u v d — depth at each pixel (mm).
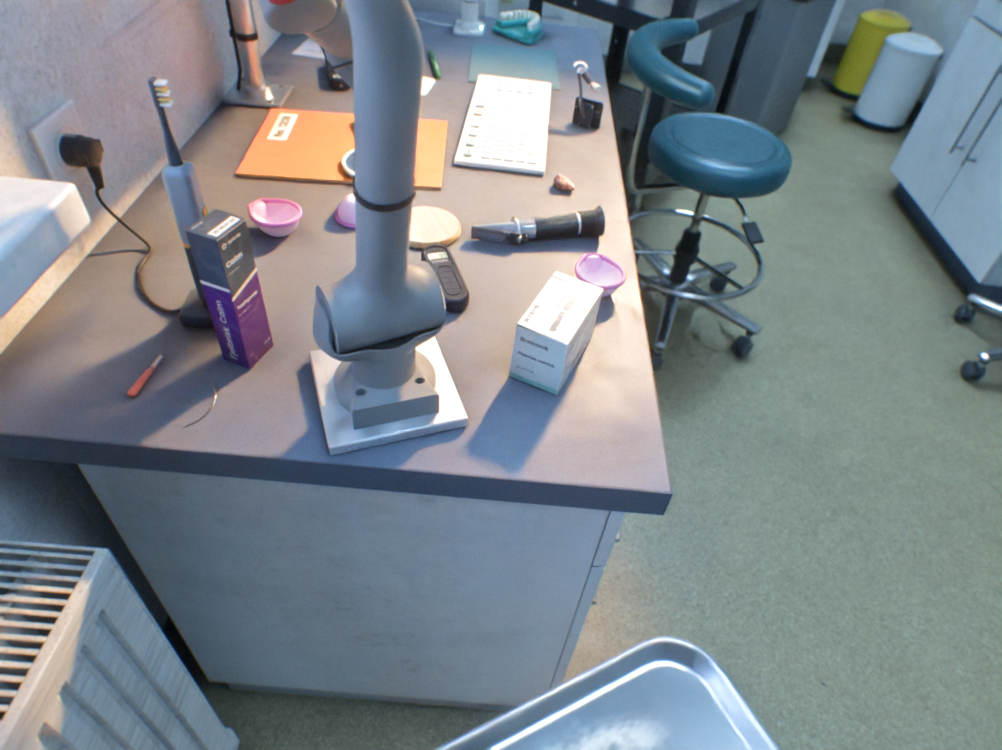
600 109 1199
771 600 1397
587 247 940
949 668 1325
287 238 891
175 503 748
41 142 719
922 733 1230
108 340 725
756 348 1984
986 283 2176
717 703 395
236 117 1131
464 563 813
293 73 1284
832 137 3153
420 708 1184
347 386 663
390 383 653
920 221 2610
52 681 560
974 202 2231
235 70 1218
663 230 2418
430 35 1503
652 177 2342
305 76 1279
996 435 1810
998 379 1981
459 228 930
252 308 681
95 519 903
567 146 1163
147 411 659
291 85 1244
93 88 813
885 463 1701
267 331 720
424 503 727
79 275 799
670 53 2008
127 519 777
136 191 929
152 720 750
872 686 1285
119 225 879
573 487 644
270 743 1123
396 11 379
